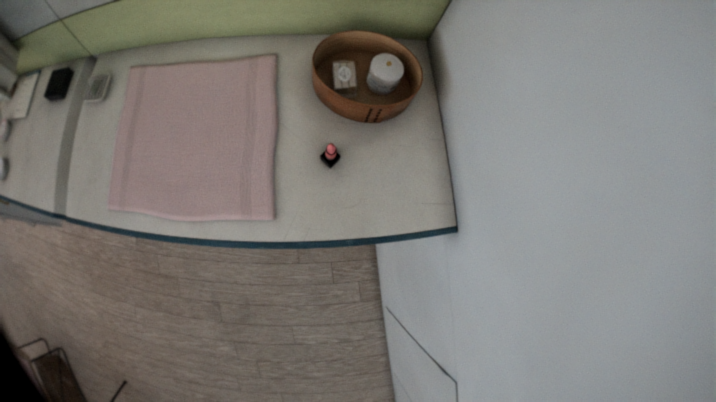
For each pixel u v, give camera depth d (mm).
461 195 445
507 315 293
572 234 216
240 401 691
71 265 590
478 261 381
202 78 418
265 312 944
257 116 425
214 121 401
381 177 450
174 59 416
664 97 128
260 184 389
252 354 836
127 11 301
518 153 308
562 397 155
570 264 211
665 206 123
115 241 792
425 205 451
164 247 896
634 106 156
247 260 1013
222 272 955
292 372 851
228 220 359
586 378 140
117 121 340
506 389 249
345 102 416
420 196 455
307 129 446
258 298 961
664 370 68
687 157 108
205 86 415
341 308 1044
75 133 320
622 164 168
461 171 447
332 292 1064
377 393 895
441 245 515
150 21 350
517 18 294
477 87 396
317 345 944
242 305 924
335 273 1101
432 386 497
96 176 291
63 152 274
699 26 88
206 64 428
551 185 252
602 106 189
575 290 196
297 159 424
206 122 396
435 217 448
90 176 285
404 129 491
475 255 391
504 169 334
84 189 271
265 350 865
